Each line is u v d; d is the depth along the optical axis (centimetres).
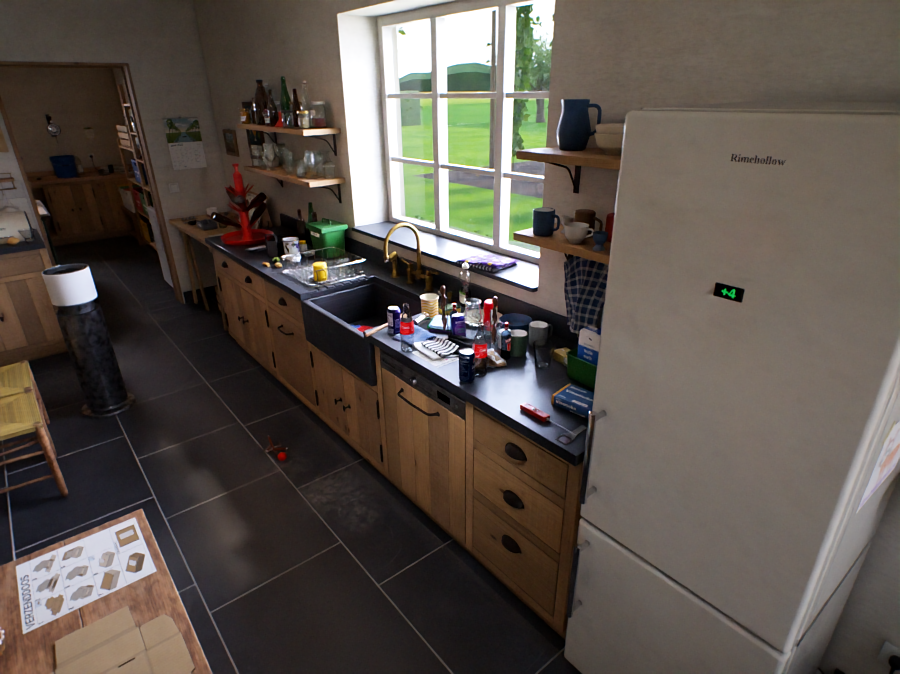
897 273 89.4
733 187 105.7
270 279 325.5
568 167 211.8
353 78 323.4
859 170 89.6
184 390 385.6
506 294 259.9
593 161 173.5
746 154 102.2
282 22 356.9
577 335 218.0
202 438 331.4
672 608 147.9
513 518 202.1
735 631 133.9
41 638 122.0
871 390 96.9
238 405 365.9
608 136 174.8
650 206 120.3
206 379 400.0
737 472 121.7
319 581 233.2
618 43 182.2
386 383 252.3
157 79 471.2
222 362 424.9
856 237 92.4
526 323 245.1
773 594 123.1
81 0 423.7
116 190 783.6
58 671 114.7
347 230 366.1
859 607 171.6
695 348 121.3
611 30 182.8
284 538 256.0
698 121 107.4
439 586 229.8
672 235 118.2
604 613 170.5
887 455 120.9
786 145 96.7
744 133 101.5
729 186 106.2
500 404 188.7
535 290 242.5
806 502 111.5
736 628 133.7
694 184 111.4
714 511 129.1
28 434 338.3
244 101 442.0
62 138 773.5
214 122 510.0
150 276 629.5
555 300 236.4
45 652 119.0
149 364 423.7
